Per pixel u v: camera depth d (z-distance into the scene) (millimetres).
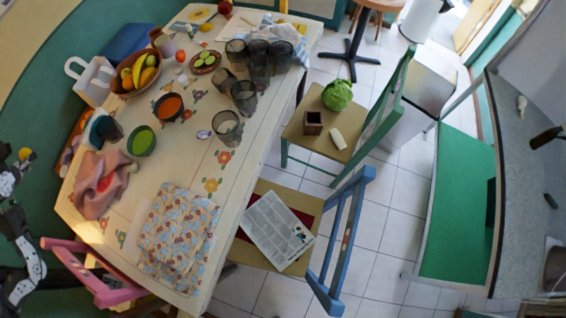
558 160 692
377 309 1184
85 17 796
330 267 1281
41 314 370
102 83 942
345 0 1639
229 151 699
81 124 996
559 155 706
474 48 1708
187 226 592
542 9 338
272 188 980
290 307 1191
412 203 1426
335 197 777
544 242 534
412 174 1498
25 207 726
